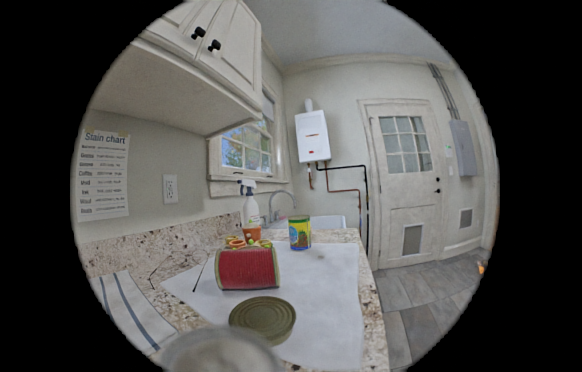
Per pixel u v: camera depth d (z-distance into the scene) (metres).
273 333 0.126
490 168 0.637
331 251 0.422
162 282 0.240
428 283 0.902
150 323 0.106
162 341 0.084
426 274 1.054
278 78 1.738
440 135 1.131
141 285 0.200
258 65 0.484
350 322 0.148
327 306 0.195
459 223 1.052
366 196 1.530
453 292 0.562
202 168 0.638
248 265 0.243
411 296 0.863
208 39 0.220
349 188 1.656
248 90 0.418
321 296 0.225
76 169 0.117
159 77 0.206
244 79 0.408
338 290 0.233
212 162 0.685
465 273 0.642
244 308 0.173
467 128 0.840
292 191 1.880
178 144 0.508
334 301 0.205
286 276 0.311
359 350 0.094
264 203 1.188
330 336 0.131
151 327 0.098
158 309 0.150
